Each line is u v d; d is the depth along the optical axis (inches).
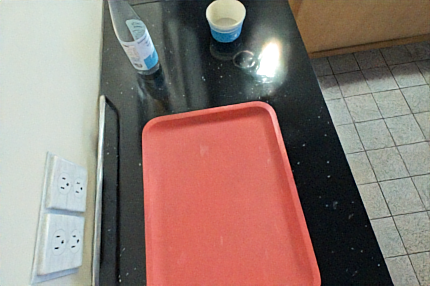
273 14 24.17
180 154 18.52
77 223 15.42
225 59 22.43
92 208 18.34
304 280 14.69
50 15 16.84
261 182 17.34
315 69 69.07
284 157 17.16
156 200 17.09
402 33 66.97
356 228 16.38
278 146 17.55
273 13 24.22
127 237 17.06
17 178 11.98
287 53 22.25
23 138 12.75
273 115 18.46
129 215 17.62
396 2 56.45
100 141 18.08
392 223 52.80
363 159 58.48
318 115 19.71
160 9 25.41
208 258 15.70
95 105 21.43
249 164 17.89
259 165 17.82
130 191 18.29
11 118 12.19
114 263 16.48
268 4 24.73
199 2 25.45
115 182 18.63
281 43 22.73
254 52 22.53
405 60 68.37
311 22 58.33
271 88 20.94
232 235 16.13
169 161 18.36
